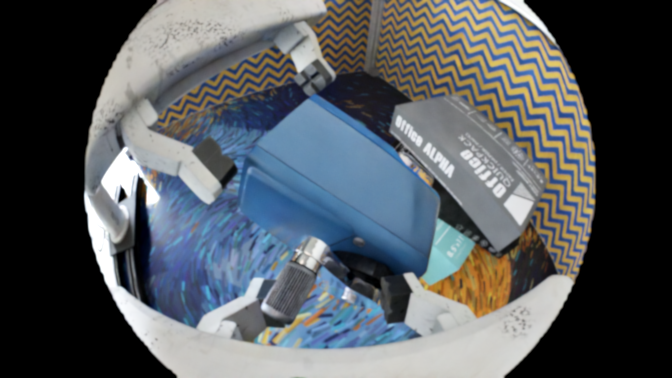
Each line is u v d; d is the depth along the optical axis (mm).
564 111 290
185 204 481
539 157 434
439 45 619
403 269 100
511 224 232
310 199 87
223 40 67
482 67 512
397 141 402
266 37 114
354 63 970
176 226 438
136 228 390
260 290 78
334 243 101
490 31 412
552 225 415
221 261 404
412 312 75
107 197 280
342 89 876
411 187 115
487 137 345
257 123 701
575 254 281
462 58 563
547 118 365
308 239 75
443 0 487
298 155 94
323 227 93
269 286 82
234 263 407
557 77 263
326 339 328
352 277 91
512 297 360
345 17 757
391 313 78
